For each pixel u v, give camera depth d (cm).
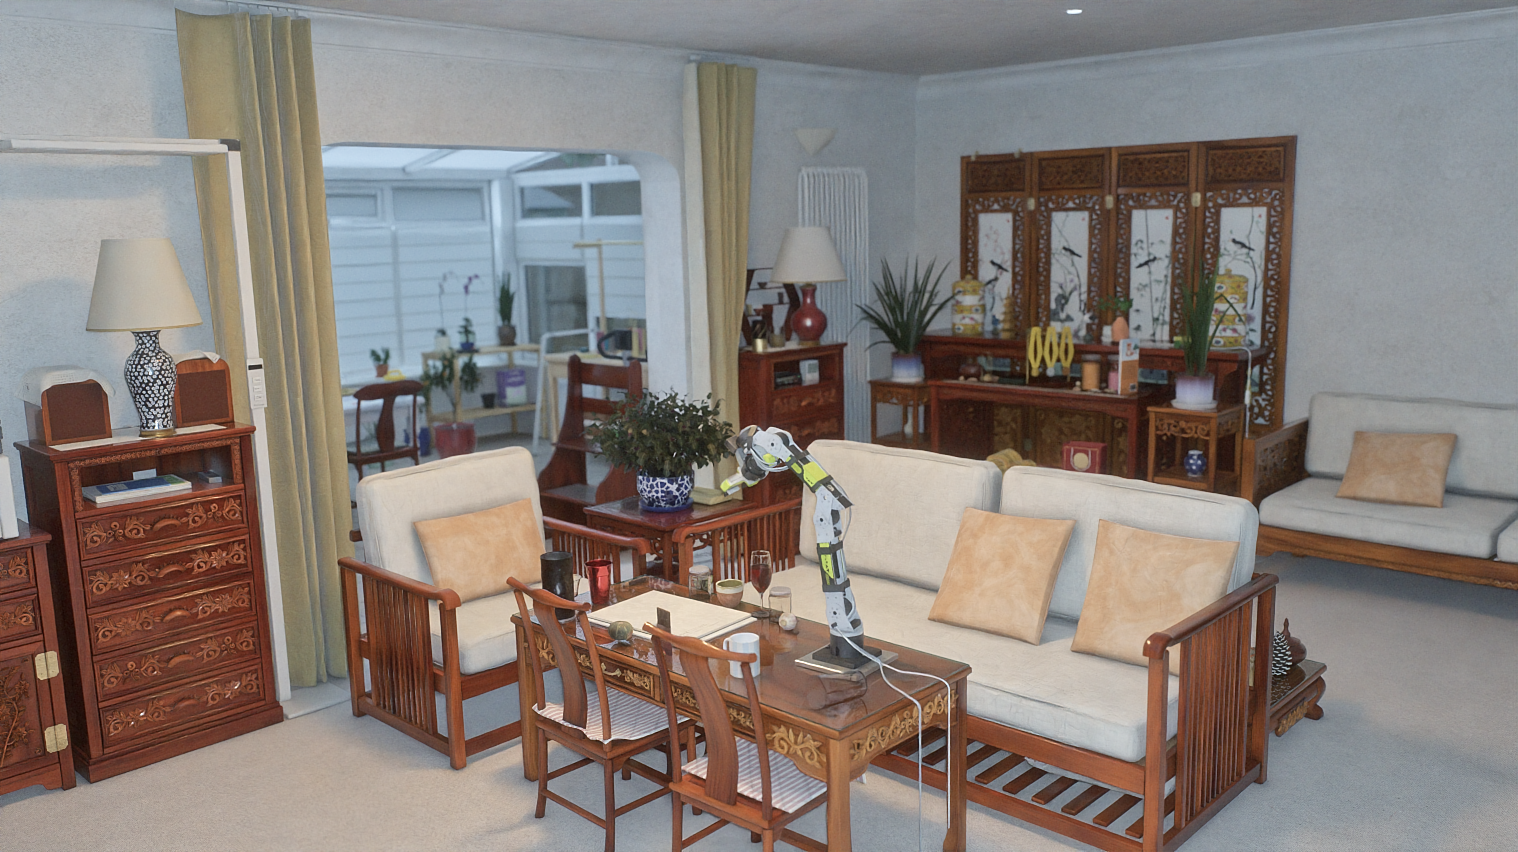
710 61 612.8
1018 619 382.7
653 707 366.0
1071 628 394.0
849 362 715.3
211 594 419.7
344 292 935.6
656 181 627.6
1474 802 361.7
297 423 456.5
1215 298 571.4
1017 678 354.3
